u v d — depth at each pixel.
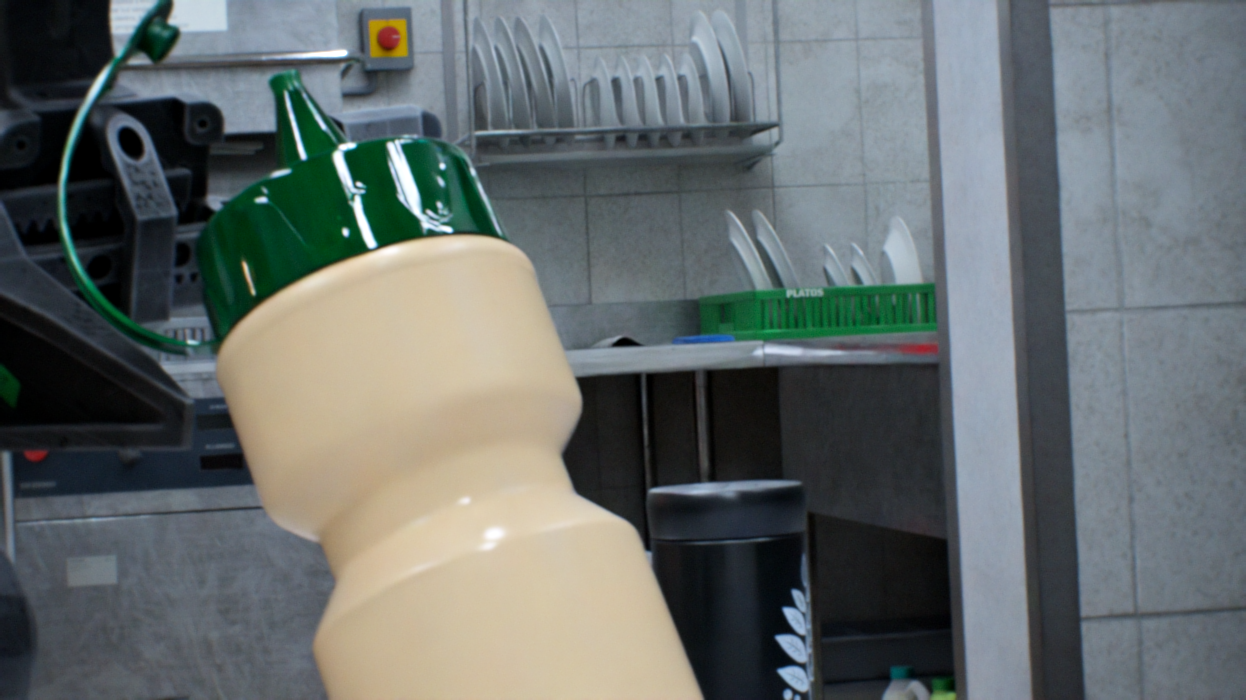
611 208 5.867
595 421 5.859
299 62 4.982
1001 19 2.815
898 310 5.370
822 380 4.821
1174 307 2.821
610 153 5.572
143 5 4.996
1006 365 2.860
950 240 3.026
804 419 4.959
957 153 2.986
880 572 5.966
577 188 5.855
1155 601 2.812
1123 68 2.811
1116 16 2.810
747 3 5.922
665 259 5.887
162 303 0.615
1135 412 2.810
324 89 5.053
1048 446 2.792
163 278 0.612
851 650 5.394
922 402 4.237
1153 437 2.813
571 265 5.852
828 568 5.945
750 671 1.037
